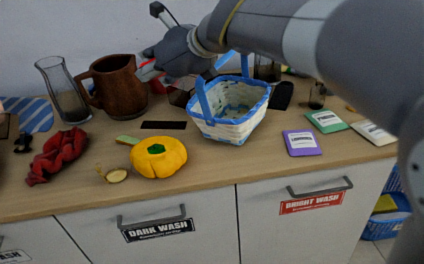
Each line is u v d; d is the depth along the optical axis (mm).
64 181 770
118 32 993
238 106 928
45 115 977
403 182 171
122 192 734
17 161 833
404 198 1654
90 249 882
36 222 760
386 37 182
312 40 232
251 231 970
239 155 805
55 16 928
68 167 806
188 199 803
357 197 942
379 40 184
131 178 766
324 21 225
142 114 953
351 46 197
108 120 947
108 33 989
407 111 167
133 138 859
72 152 804
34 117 972
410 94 163
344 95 214
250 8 361
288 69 1077
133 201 770
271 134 859
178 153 750
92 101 884
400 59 171
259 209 893
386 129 186
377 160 830
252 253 1074
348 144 813
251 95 884
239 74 1092
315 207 938
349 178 865
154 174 736
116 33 994
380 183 911
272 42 300
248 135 828
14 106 1024
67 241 837
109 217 797
